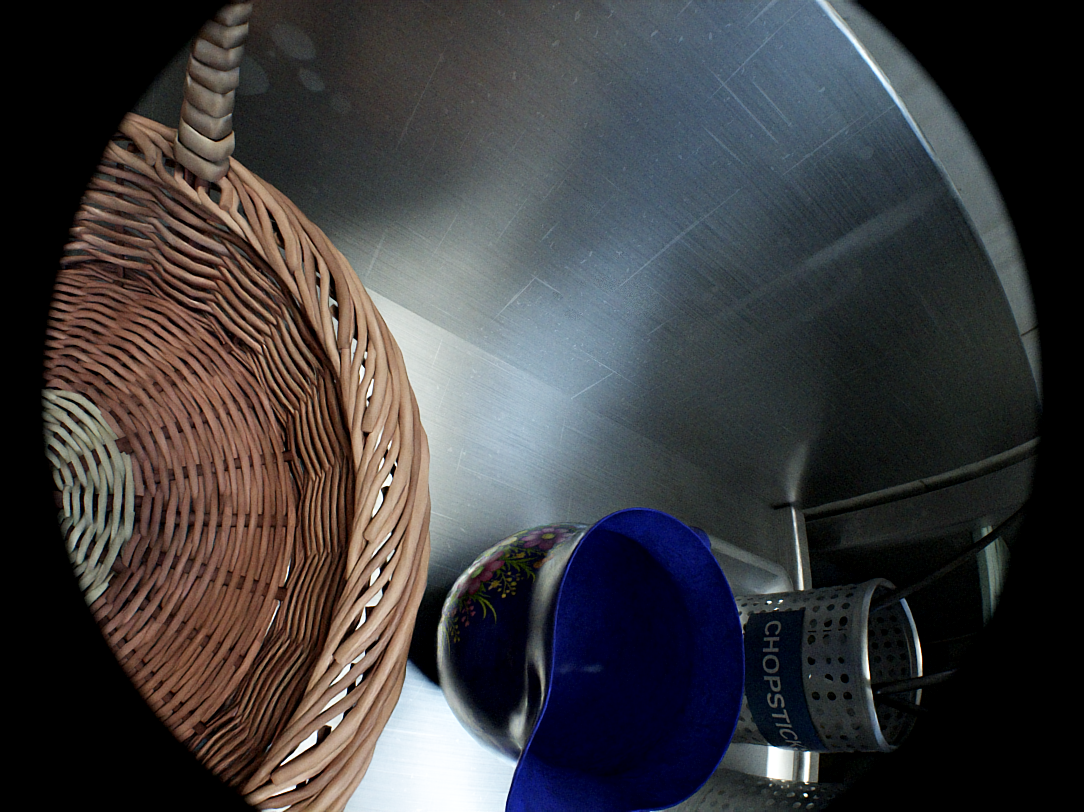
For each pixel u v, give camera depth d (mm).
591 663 219
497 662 136
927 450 305
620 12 133
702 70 143
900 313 211
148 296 177
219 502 164
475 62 154
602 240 211
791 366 260
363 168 199
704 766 132
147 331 166
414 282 257
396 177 200
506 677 133
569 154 179
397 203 213
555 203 199
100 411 142
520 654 132
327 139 188
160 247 163
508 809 89
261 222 153
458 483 252
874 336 227
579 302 248
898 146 146
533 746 181
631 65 146
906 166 152
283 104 175
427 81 162
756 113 151
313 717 107
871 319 218
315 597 147
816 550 450
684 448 364
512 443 284
